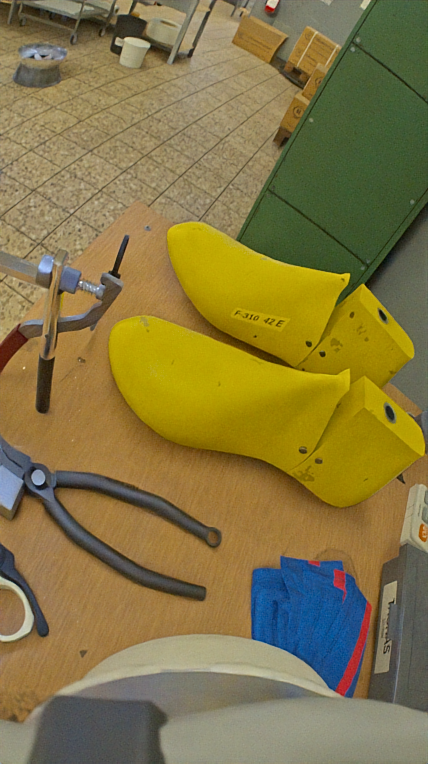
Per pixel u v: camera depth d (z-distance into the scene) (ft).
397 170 3.498
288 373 1.092
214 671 0.175
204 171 7.889
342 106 3.291
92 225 5.775
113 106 7.887
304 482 1.246
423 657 1.052
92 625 0.881
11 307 4.529
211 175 7.920
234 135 9.483
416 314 3.166
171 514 1.077
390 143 3.354
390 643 1.101
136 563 1.007
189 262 1.386
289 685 0.169
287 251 4.504
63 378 1.157
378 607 1.253
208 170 7.978
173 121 8.560
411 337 3.087
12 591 0.828
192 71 11.068
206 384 1.091
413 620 1.109
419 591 1.168
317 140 3.598
